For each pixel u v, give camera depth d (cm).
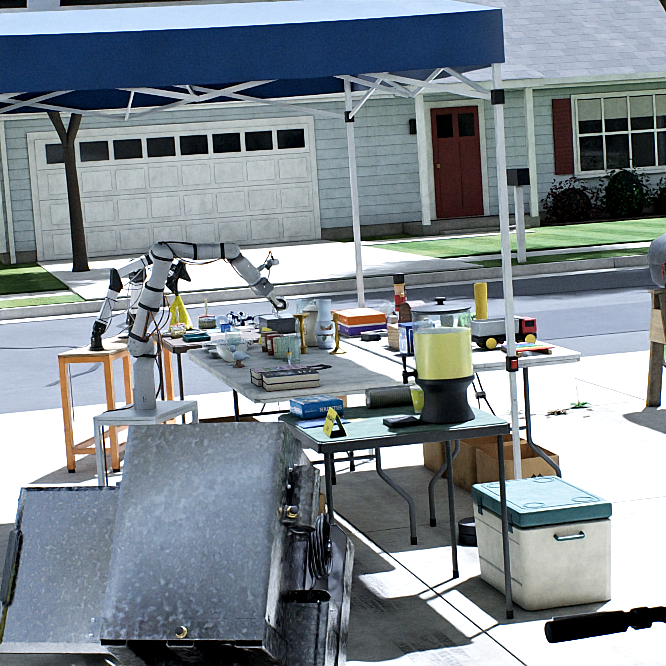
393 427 600.3
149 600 516.7
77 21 650.4
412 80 667.1
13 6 423.5
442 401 602.9
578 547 615.9
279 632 519.0
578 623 228.0
